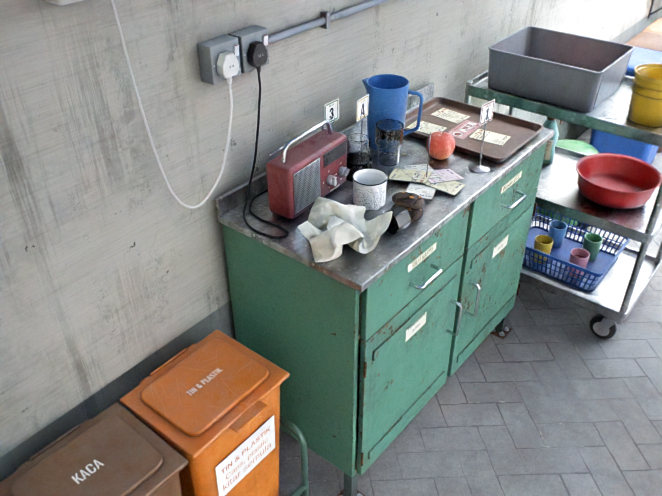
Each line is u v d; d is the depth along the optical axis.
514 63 2.280
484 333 2.280
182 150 1.529
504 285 2.280
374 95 1.863
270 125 1.740
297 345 1.731
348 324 1.545
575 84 2.177
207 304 1.805
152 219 1.534
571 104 2.223
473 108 2.187
